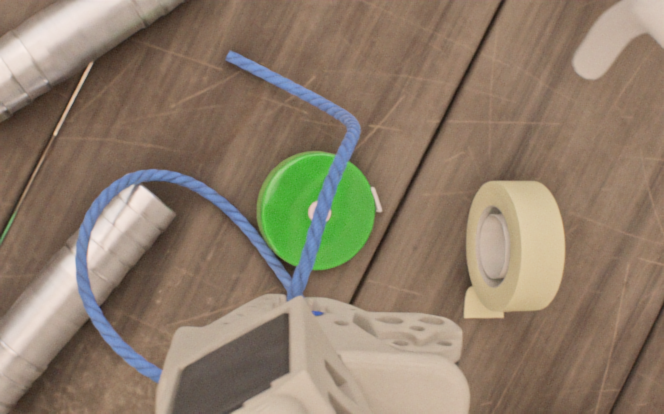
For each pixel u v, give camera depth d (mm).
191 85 386
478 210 411
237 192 395
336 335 201
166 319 393
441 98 414
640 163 443
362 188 398
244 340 176
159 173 366
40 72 346
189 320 396
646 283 450
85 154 378
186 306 395
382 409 194
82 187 379
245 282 400
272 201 389
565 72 428
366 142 407
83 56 352
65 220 379
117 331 389
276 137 397
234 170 394
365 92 405
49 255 378
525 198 381
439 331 209
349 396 179
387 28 404
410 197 416
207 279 396
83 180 379
